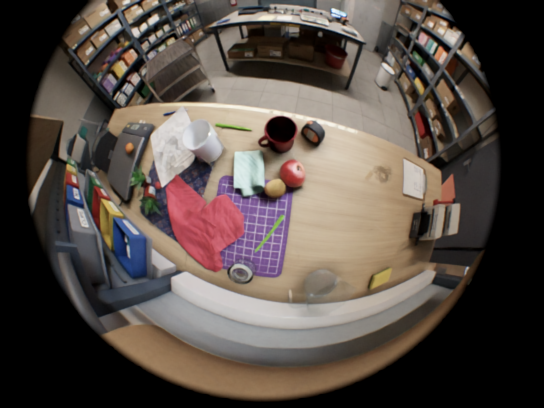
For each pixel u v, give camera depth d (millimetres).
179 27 1590
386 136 1407
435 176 367
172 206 448
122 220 254
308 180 457
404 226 349
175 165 509
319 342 103
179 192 474
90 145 972
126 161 496
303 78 1744
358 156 464
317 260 376
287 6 1109
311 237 403
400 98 1590
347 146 479
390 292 195
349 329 123
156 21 960
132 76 1273
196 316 187
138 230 282
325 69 1499
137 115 652
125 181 464
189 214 423
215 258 384
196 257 389
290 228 419
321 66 1520
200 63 1267
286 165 426
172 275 317
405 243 319
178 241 410
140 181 418
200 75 1593
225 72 1910
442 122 705
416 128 1252
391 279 268
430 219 243
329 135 496
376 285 263
